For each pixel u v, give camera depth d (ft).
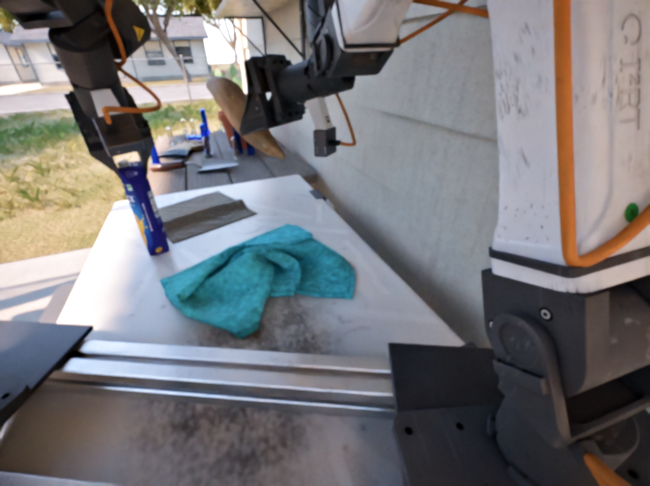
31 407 1.057
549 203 0.518
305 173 3.334
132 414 1.024
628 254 0.490
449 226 1.754
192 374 0.994
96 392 1.073
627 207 0.482
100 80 1.243
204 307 1.385
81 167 13.199
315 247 1.648
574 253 0.458
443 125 1.596
